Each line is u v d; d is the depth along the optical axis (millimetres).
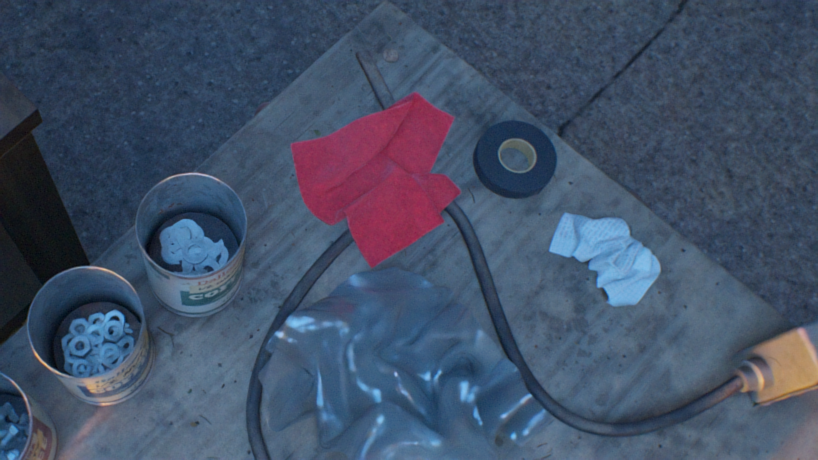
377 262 931
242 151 974
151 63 2144
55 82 2123
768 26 2202
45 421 809
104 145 2069
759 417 883
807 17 2213
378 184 941
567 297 923
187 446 867
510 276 930
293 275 927
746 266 1989
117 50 2155
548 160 954
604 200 960
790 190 2053
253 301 917
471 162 974
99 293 853
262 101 2113
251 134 982
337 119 989
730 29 2198
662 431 877
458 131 986
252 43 2167
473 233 931
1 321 1596
